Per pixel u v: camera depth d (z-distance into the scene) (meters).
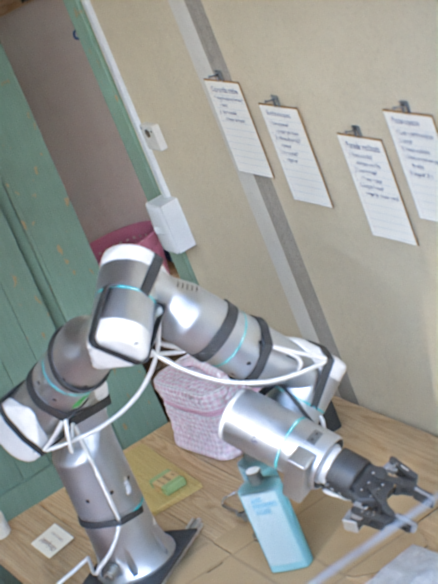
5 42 5.219
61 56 5.317
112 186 5.476
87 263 4.926
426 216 2.810
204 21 3.169
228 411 2.759
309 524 3.075
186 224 3.759
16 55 5.244
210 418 3.404
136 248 2.680
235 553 3.081
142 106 3.640
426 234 2.858
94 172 5.437
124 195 5.502
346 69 2.804
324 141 3.003
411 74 2.637
